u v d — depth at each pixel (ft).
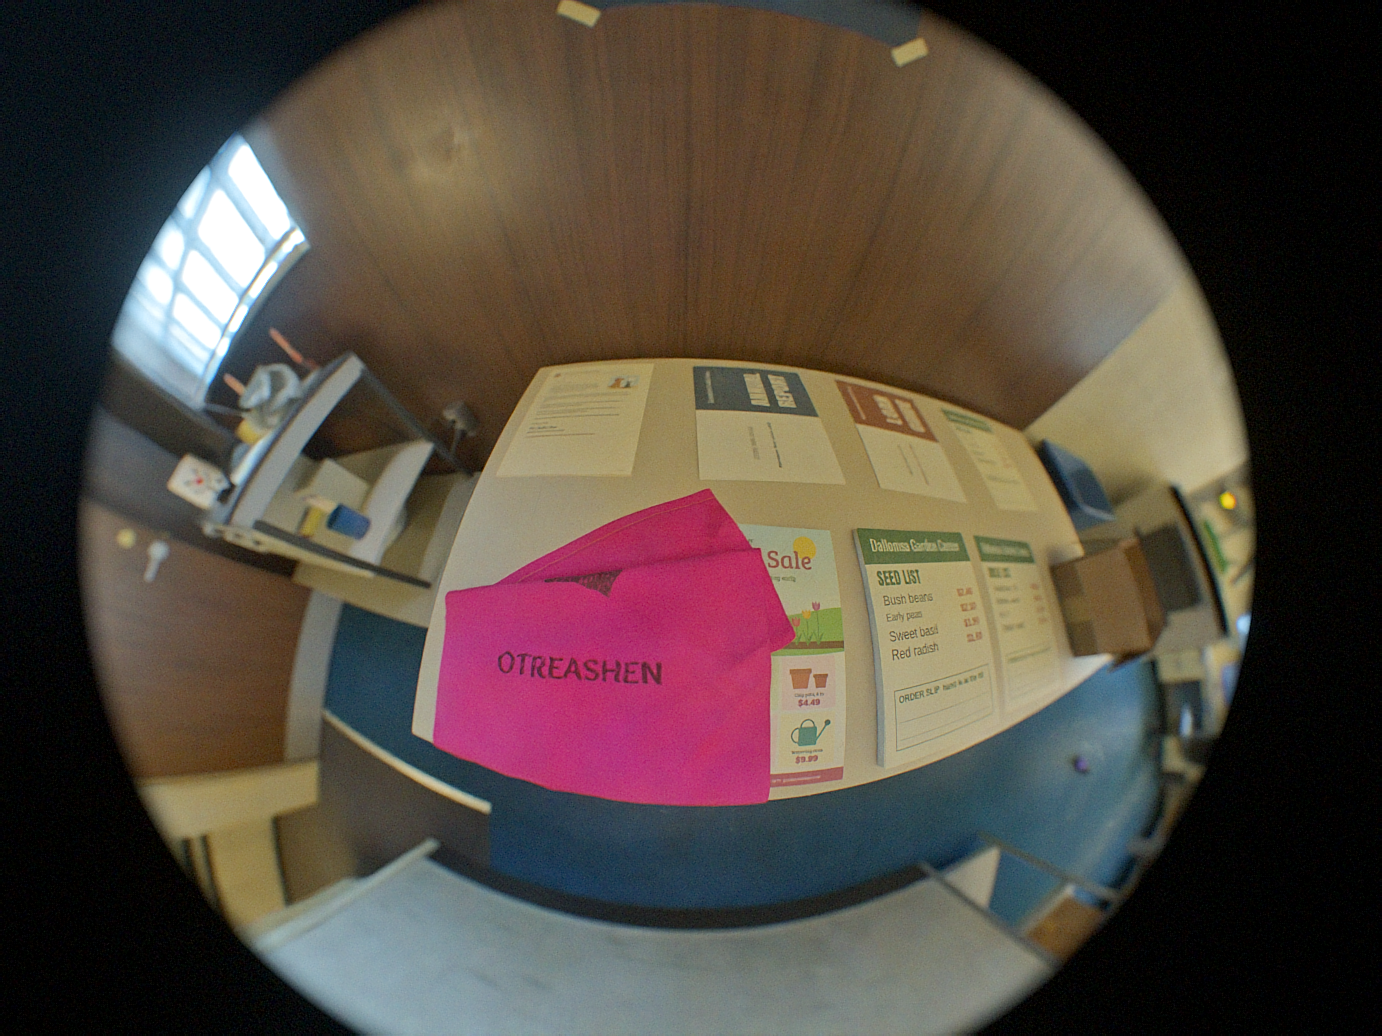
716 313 1.229
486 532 0.963
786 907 1.355
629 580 0.801
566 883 1.629
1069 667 0.515
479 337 1.290
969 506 0.961
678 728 0.646
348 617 3.009
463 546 0.938
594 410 1.222
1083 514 0.955
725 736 0.632
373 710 2.390
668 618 0.749
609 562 0.890
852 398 1.280
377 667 2.693
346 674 2.571
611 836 1.970
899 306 0.945
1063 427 1.072
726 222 0.773
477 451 2.449
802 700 0.667
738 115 0.338
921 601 0.753
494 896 1.233
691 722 0.652
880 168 0.383
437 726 0.628
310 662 2.213
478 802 2.027
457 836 1.760
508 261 0.893
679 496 1.005
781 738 0.623
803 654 0.727
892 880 1.260
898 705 0.612
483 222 0.677
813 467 1.051
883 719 0.603
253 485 0.551
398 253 0.658
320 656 2.428
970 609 0.716
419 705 0.662
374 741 2.179
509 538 0.948
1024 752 1.627
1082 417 0.864
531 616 0.780
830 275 0.916
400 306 0.941
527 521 0.978
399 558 2.209
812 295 1.041
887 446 1.116
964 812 1.522
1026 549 0.832
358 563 1.319
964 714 0.553
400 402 1.673
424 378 1.502
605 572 0.830
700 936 1.115
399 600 2.004
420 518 2.423
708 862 1.802
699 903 1.527
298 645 2.065
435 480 2.657
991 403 1.265
